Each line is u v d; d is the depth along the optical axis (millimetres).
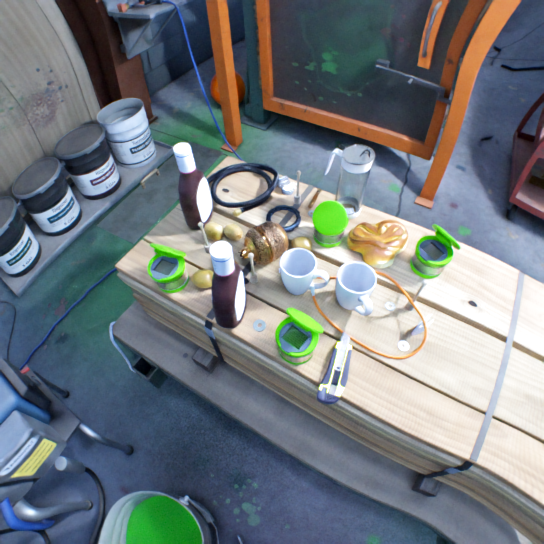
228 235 901
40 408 967
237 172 1094
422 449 646
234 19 3157
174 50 2759
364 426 757
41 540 1093
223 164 1120
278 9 1642
